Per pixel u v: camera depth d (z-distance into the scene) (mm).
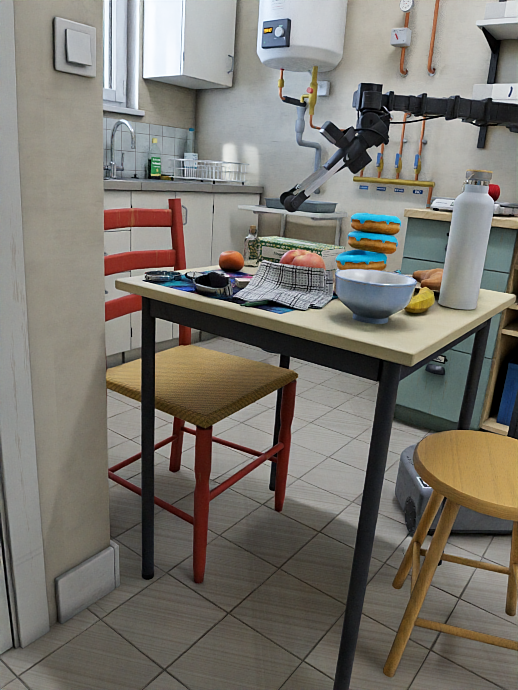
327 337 831
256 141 3225
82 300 1040
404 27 2536
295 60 2572
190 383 1369
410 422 2308
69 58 884
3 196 857
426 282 1147
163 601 1258
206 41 2966
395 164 2674
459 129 2534
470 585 1373
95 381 1111
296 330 863
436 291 1124
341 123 2882
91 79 945
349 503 1701
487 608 1298
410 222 2075
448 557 1267
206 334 3243
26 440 996
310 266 1067
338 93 2857
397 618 1253
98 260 1049
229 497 1691
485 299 1165
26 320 941
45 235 946
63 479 1101
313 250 1343
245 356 3014
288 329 872
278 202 2836
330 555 1457
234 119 3288
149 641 1145
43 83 877
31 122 877
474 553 1499
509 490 973
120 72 3028
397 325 894
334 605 1282
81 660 1085
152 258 1537
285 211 2781
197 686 1049
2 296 895
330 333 828
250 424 2198
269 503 1674
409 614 1068
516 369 2017
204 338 3237
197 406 1238
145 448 1217
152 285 1069
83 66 918
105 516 1222
